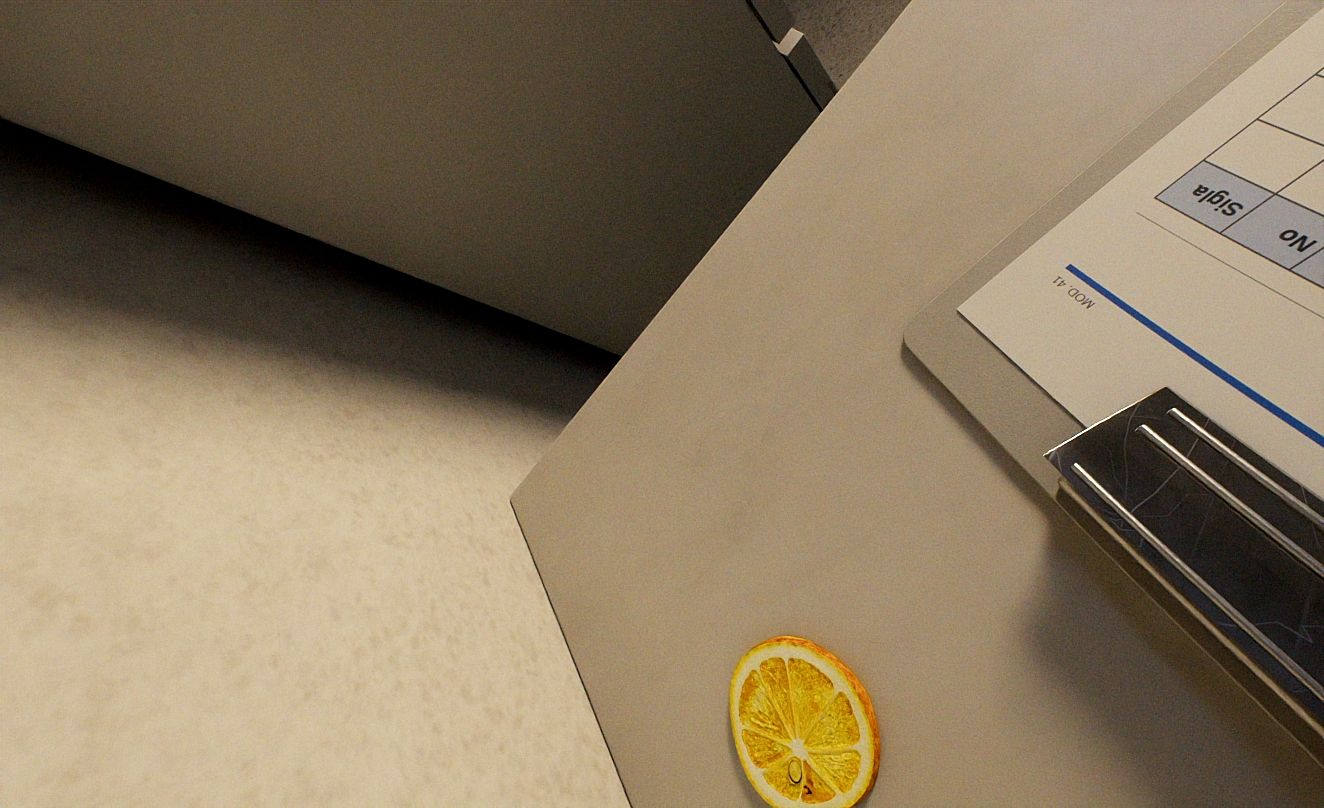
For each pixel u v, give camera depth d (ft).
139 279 0.863
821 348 0.695
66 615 0.521
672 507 0.787
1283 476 0.417
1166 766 0.437
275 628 0.616
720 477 0.748
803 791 0.585
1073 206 0.545
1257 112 0.476
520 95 1.080
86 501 0.596
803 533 0.658
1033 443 0.524
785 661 0.623
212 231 1.060
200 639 0.567
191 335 0.843
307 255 1.205
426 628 0.731
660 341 0.871
